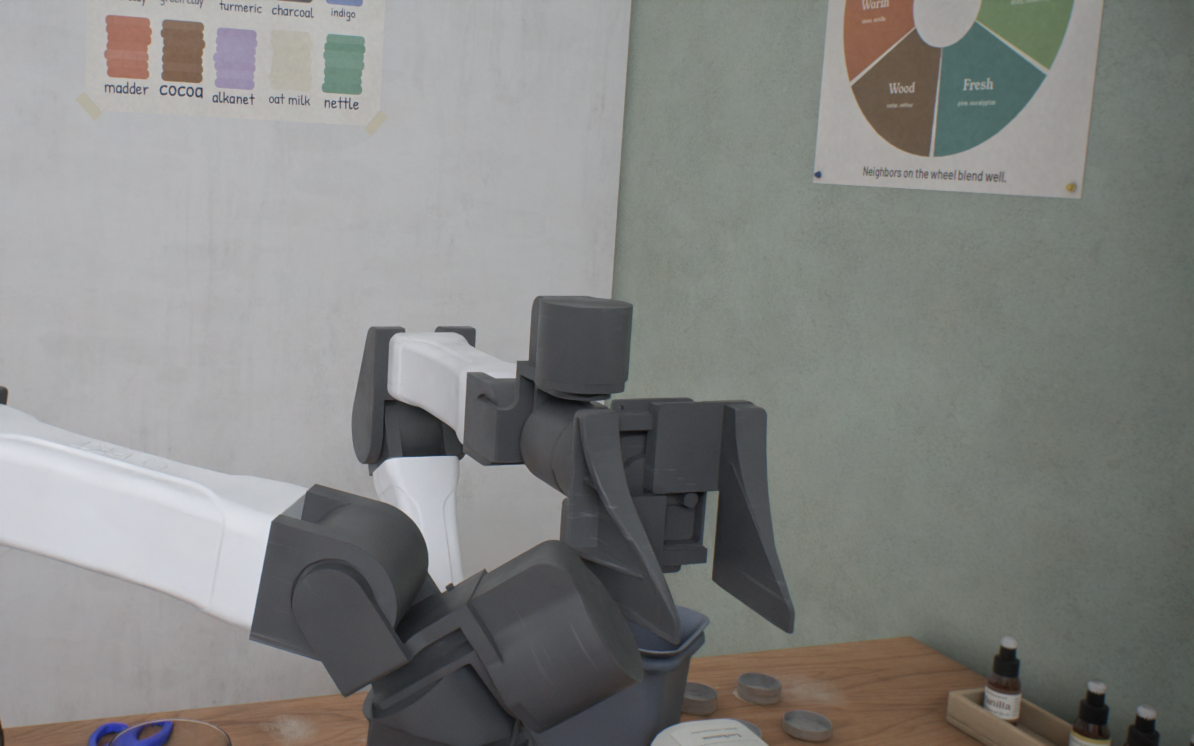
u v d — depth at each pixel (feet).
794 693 4.496
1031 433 4.575
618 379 2.427
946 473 4.982
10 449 1.913
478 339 7.429
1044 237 4.518
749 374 6.274
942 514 5.003
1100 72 4.289
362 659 1.757
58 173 6.535
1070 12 4.405
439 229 7.250
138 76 6.589
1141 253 4.137
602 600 1.826
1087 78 4.337
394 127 7.076
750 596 2.119
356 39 6.930
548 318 2.433
